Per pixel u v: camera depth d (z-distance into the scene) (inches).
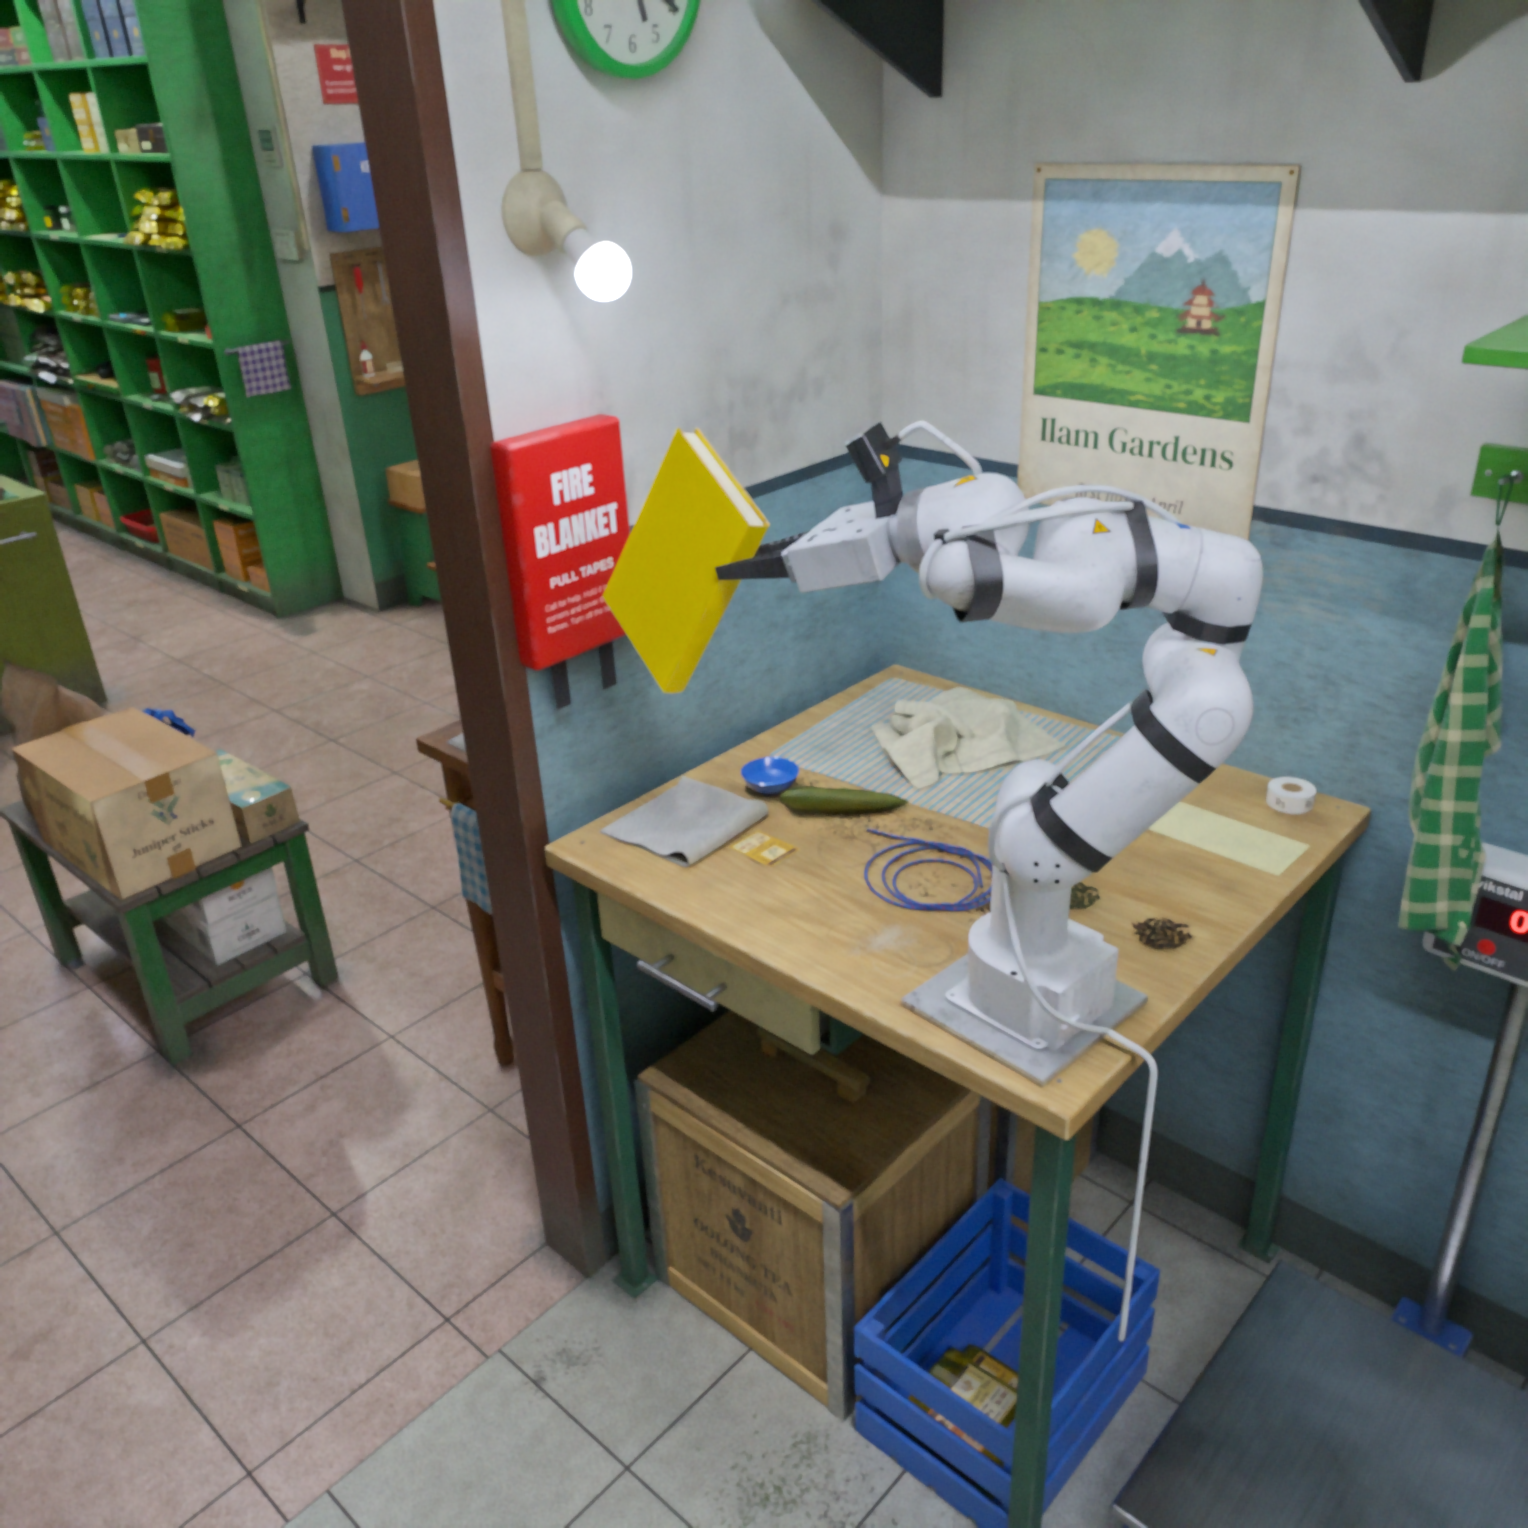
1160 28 62.83
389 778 148.48
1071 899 62.60
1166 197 65.41
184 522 207.15
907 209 75.80
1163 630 48.23
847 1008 56.99
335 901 126.30
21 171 200.54
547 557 63.72
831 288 75.64
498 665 65.30
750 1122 73.57
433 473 62.91
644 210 64.10
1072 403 73.04
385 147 56.16
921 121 73.15
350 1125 98.83
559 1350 80.58
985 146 71.10
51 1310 84.90
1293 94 59.98
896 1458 73.00
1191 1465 68.35
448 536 64.06
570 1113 79.12
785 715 83.95
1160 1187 90.27
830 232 74.25
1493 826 65.99
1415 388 61.00
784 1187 70.68
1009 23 67.73
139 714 107.94
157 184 182.55
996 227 72.40
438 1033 108.01
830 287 75.55
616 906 69.10
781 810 72.04
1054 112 67.82
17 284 217.92
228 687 173.24
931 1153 74.75
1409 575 64.26
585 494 64.34
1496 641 60.58
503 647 65.06
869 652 88.84
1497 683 61.20
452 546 64.14
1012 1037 53.77
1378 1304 81.28
